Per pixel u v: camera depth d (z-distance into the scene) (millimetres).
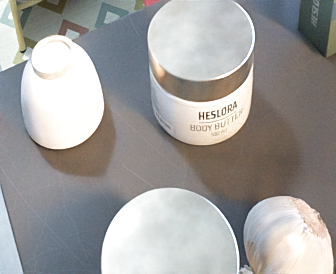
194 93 387
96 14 1777
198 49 396
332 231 358
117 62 478
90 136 436
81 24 1761
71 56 419
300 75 437
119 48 487
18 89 478
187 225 318
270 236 312
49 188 415
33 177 423
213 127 402
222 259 303
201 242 311
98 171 416
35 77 422
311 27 448
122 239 320
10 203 412
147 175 407
